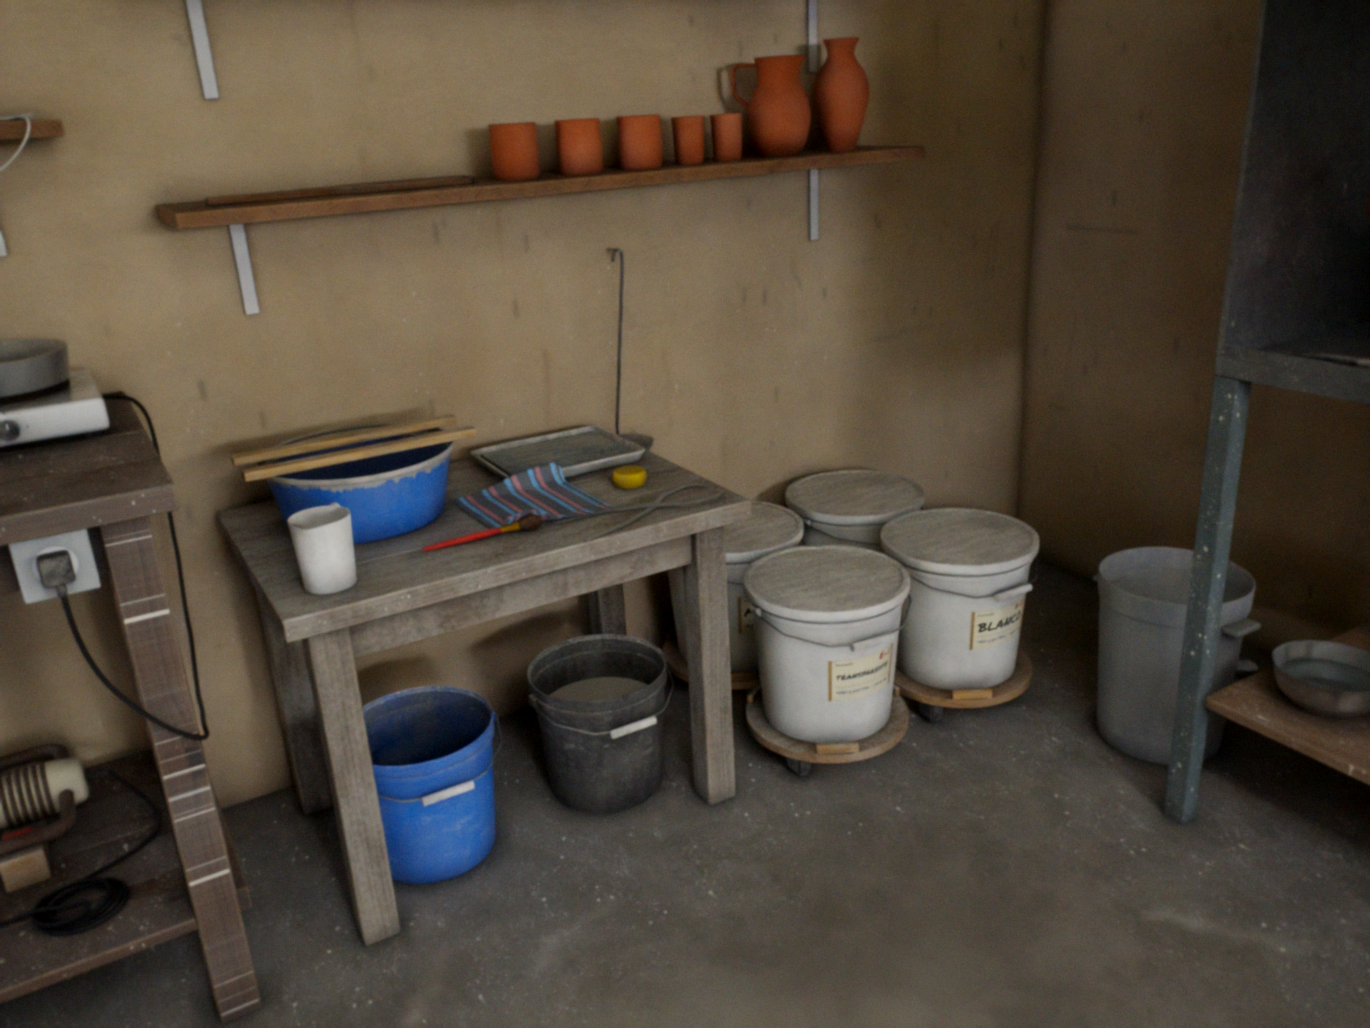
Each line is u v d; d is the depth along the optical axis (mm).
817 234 2573
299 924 1897
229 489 2063
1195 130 2481
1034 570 3096
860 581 2152
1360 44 1710
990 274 2899
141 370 1932
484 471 2174
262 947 1850
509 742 2400
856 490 2636
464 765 1916
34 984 1534
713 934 1823
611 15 2187
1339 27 1673
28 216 1788
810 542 2570
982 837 2021
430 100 2055
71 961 1559
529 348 2292
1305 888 1859
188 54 1839
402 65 2014
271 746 2243
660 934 1829
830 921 1838
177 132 1861
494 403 2286
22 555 1356
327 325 2072
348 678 1689
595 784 2115
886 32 2527
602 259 2321
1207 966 1709
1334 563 2424
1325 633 2478
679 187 2367
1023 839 2011
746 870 1968
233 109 1894
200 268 1936
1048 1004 1654
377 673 2317
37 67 1741
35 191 1783
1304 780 2136
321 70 1948
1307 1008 1626
